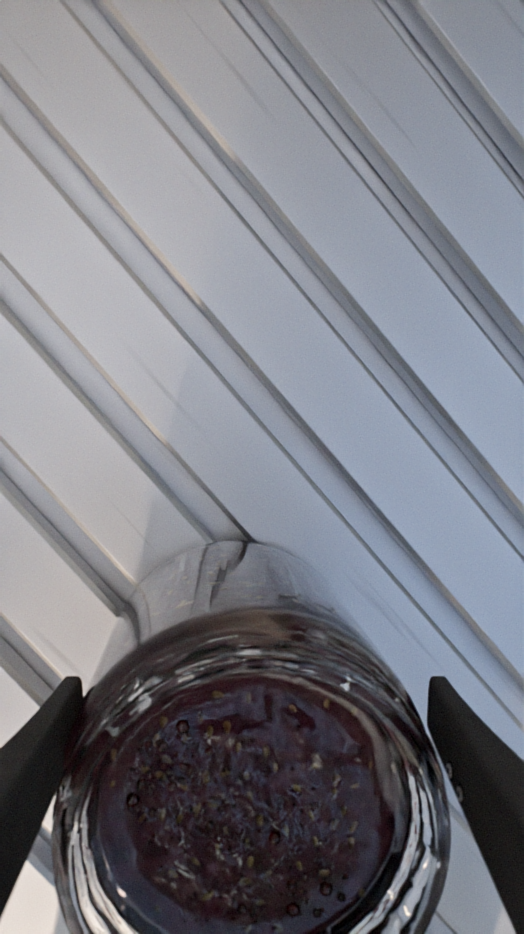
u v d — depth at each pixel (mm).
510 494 211
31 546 199
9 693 202
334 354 203
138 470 200
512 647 214
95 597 202
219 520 216
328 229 200
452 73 206
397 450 206
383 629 210
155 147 194
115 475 200
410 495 208
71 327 196
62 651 202
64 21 190
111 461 199
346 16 196
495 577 212
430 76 200
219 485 203
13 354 195
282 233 211
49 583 201
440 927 232
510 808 98
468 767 114
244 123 196
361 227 201
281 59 207
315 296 213
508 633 214
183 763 126
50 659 202
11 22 188
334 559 207
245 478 203
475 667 226
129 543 202
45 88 190
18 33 189
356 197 200
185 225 196
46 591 201
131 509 201
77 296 195
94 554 213
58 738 123
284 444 215
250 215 209
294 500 205
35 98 190
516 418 209
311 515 206
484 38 200
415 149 200
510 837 96
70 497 199
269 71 195
